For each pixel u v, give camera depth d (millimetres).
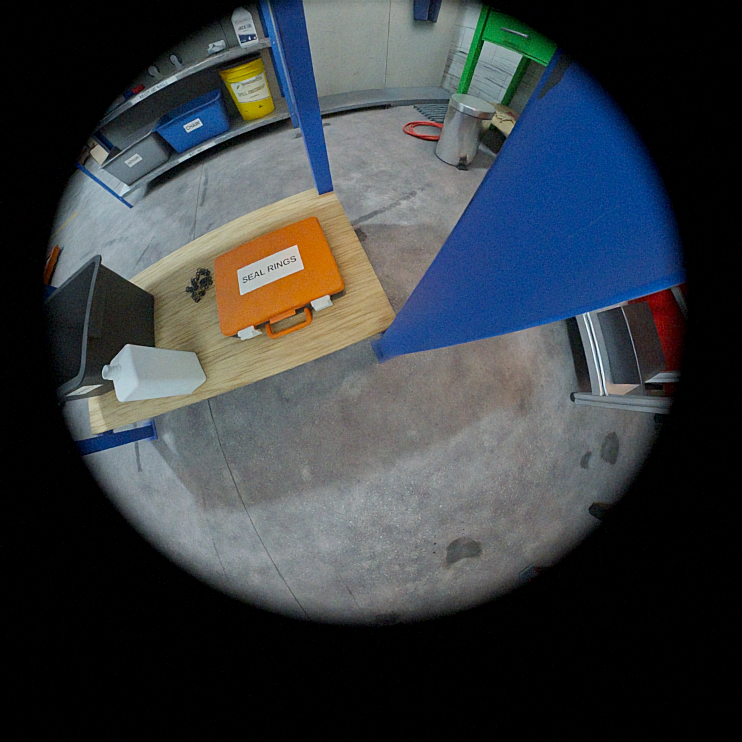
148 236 795
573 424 506
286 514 439
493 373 586
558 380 566
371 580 357
